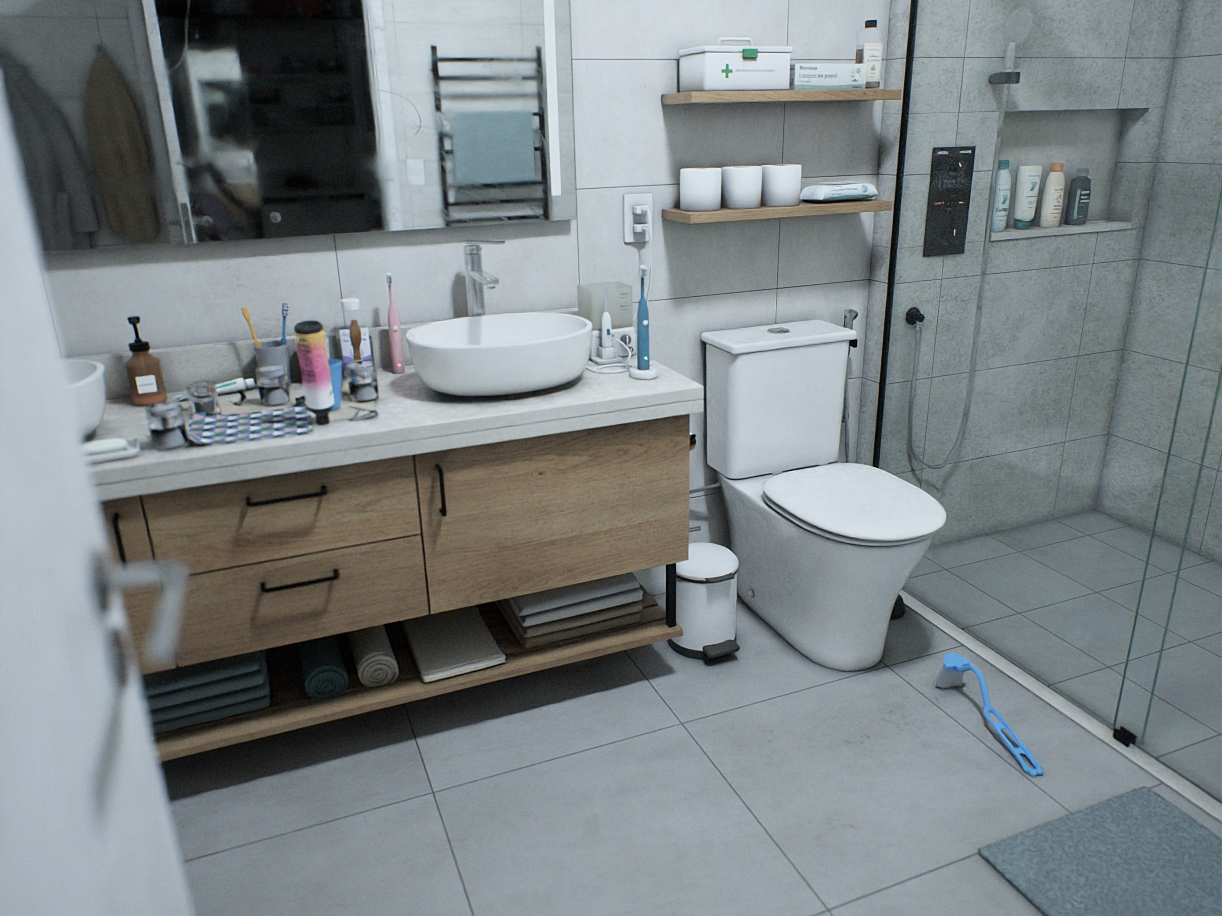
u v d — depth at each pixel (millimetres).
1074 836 1807
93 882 552
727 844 1821
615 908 1679
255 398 2009
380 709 2268
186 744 1910
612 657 2465
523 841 1841
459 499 1924
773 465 2571
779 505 2301
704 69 2166
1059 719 2171
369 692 2071
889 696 2272
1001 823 1858
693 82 2220
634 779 2006
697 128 2367
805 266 2620
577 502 2034
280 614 1855
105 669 656
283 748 2134
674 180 2388
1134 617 2003
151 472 1654
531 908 1683
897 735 2128
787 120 2456
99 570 654
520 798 1958
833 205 2396
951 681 2284
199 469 1684
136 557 1714
